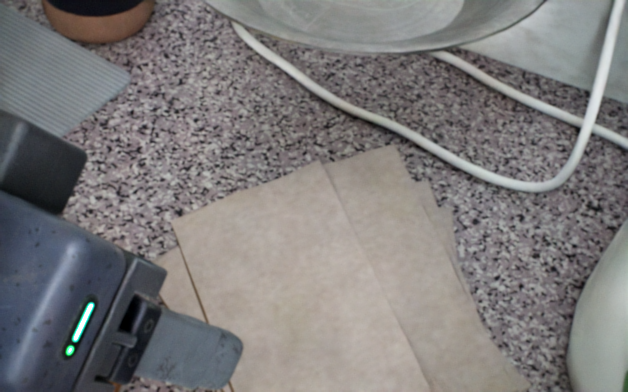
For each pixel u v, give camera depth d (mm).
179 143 884
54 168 398
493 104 929
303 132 898
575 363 728
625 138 902
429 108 922
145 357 411
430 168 880
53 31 960
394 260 777
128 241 820
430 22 682
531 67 958
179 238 814
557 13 920
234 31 971
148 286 390
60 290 356
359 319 750
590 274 821
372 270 770
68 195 408
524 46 949
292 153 883
